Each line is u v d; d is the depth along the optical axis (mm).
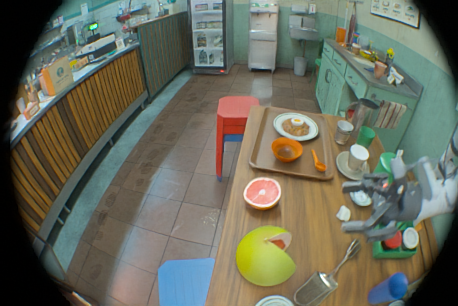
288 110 980
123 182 1598
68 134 1238
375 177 336
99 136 1651
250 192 589
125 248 1149
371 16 1555
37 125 877
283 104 2555
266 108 988
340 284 397
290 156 748
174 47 2894
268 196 568
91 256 1043
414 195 242
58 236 1085
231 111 1317
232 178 1662
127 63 1880
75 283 835
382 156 599
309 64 3448
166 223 1337
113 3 2929
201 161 1805
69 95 1172
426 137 925
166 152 1890
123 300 854
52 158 1060
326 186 653
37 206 866
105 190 1517
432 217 742
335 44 1833
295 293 383
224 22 2644
